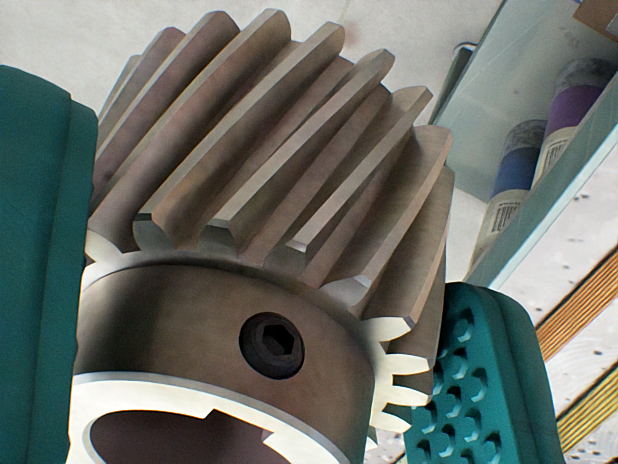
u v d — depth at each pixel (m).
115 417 0.095
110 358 0.078
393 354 0.089
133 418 0.098
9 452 0.055
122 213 0.085
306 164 0.089
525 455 0.093
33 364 0.061
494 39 0.926
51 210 0.070
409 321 0.085
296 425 0.078
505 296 0.111
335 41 0.100
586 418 0.379
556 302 0.355
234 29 0.103
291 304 0.083
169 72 0.096
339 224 0.090
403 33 1.249
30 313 0.063
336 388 0.083
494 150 1.032
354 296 0.083
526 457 0.093
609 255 0.327
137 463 0.097
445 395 0.106
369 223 0.090
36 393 0.060
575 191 0.273
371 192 0.095
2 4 1.477
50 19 1.464
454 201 1.444
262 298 0.082
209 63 0.094
